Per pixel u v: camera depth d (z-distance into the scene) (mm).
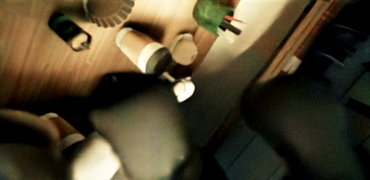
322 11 434
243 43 625
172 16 496
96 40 354
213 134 665
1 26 232
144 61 353
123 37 374
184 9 520
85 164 97
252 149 621
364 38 438
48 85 327
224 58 651
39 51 279
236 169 645
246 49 623
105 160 102
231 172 652
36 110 337
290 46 465
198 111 701
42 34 268
